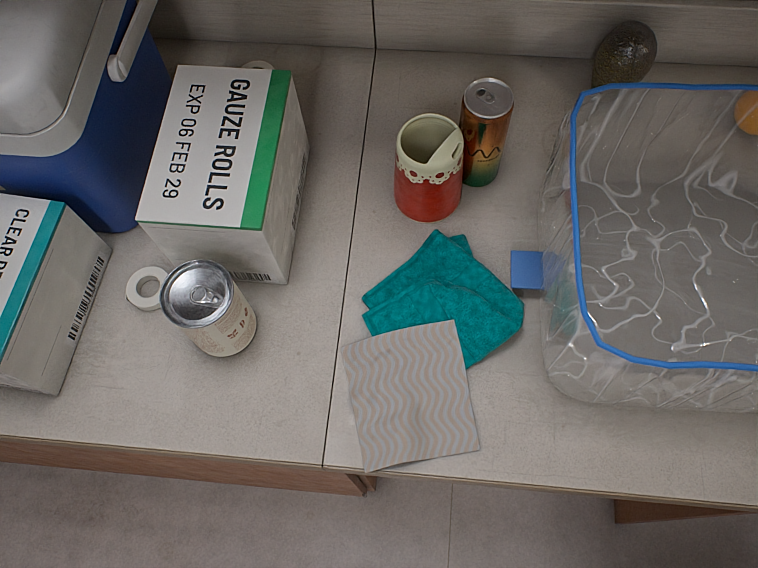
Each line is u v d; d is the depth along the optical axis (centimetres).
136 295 75.2
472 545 147.6
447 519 149.9
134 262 78.4
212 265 65.8
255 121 67.5
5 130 59.0
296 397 71.2
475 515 150.1
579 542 147.0
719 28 80.8
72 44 61.0
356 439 69.2
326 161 83.1
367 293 75.3
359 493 133.8
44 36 57.7
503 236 78.0
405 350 71.5
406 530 149.3
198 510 152.7
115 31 68.5
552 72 87.3
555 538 147.5
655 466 67.1
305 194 81.3
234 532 150.5
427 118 71.6
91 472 157.0
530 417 69.5
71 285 71.5
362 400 70.0
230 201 63.8
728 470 66.6
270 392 71.6
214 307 63.7
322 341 73.6
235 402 71.3
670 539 146.6
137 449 69.7
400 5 82.2
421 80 87.6
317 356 73.0
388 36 87.4
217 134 67.0
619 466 67.2
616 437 68.3
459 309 70.2
